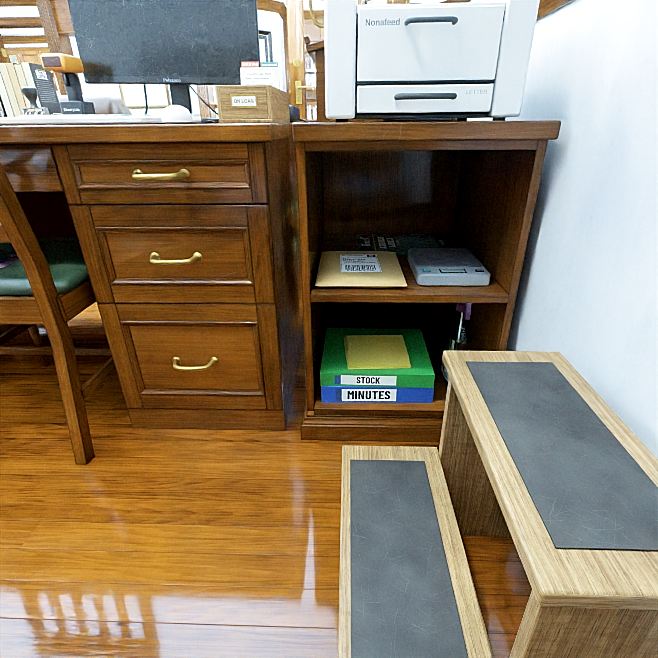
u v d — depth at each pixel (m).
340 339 1.238
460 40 0.712
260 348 1.026
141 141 0.804
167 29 1.203
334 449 1.076
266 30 6.506
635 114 0.595
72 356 0.972
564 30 0.793
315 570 0.787
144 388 1.099
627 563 0.356
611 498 0.415
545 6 0.852
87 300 1.013
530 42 0.712
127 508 0.918
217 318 0.993
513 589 0.752
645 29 0.576
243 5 1.174
